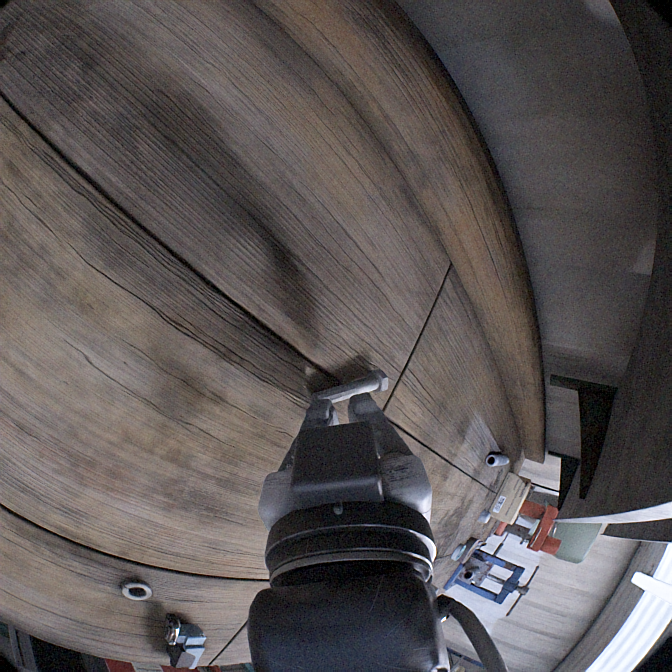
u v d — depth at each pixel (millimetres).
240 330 184
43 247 101
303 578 75
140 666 473
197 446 173
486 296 349
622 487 130
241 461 194
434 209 277
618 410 272
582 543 1298
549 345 444
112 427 137
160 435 156
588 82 96
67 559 105
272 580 88
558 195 204
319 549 80
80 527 117
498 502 742
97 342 129
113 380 136
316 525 87
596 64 79
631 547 1079
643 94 62
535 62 118
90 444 127
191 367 166
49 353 110
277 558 87
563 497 714
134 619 131
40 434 106
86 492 123
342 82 191
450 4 115
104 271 127
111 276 130
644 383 159
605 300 262
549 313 339
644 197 129
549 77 119
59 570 97
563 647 818
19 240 90
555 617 1180
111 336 134
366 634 51
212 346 173
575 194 188
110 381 135
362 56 160
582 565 1384
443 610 61
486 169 201
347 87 194
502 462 588
